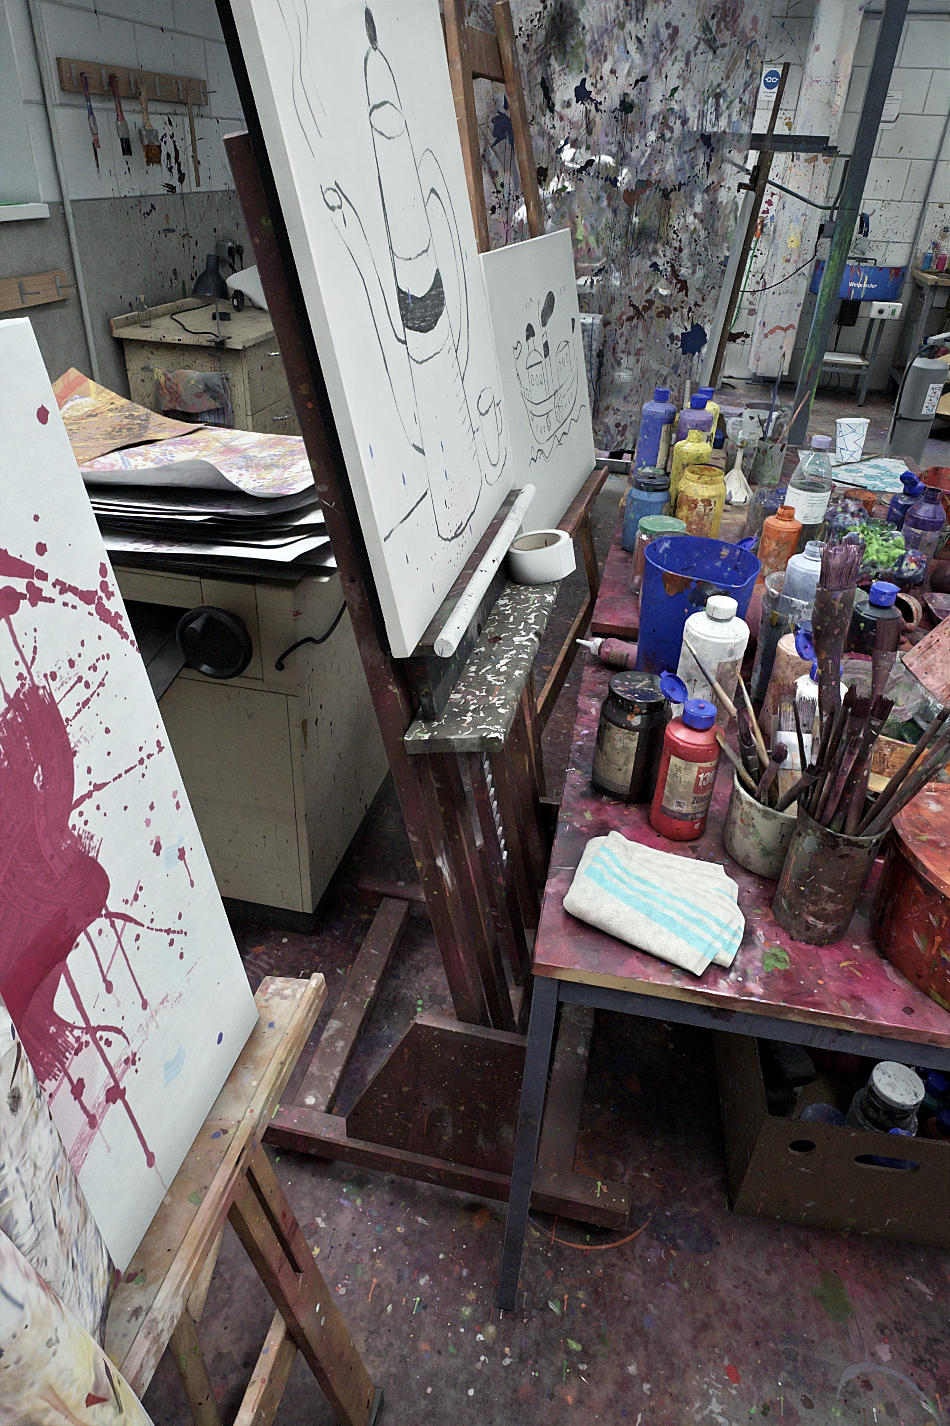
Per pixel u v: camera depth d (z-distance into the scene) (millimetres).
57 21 2664
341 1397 1100
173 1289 621
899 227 6374
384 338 904
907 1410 1259
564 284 2214
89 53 2817
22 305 2670
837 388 6981
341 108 825
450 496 1096
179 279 3496
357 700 1978
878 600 1374
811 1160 1382
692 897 995
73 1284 514
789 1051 1519
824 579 886
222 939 764
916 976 938
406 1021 1774
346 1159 1445
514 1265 1271
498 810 1423
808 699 1088
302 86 748
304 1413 1224
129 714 635
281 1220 930
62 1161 514
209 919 744
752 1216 1477
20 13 2522
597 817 1160
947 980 905
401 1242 1418
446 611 1025
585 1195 1369
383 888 1913
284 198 738
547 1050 1023
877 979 949
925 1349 1324
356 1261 1392
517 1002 1515
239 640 1487
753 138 3976
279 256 793
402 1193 1484
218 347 3018
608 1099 1648
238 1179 705
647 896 994
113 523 1501
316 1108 1483
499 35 1848
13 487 525
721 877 1036
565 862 1084
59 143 2716
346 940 1947
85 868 592
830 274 4042
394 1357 1285
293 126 728
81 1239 530
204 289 2855
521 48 3948
